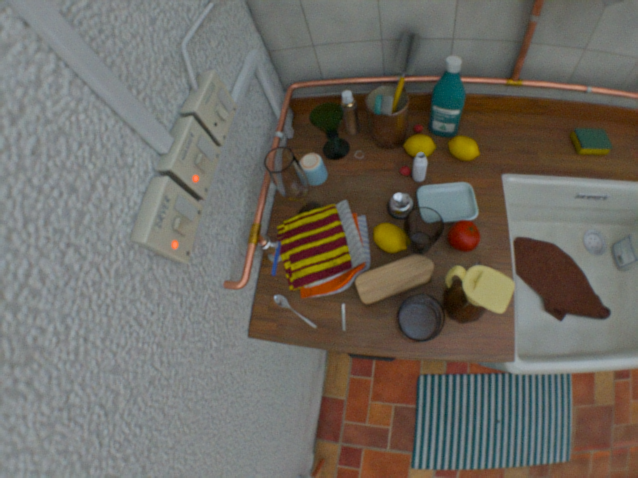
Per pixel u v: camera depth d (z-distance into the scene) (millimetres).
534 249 736
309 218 659
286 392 845
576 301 638
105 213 278
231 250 543
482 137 663
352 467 1136
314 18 543
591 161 570
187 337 415
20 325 182
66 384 218
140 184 326
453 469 1033
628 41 398
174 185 345
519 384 1114
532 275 717
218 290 502
